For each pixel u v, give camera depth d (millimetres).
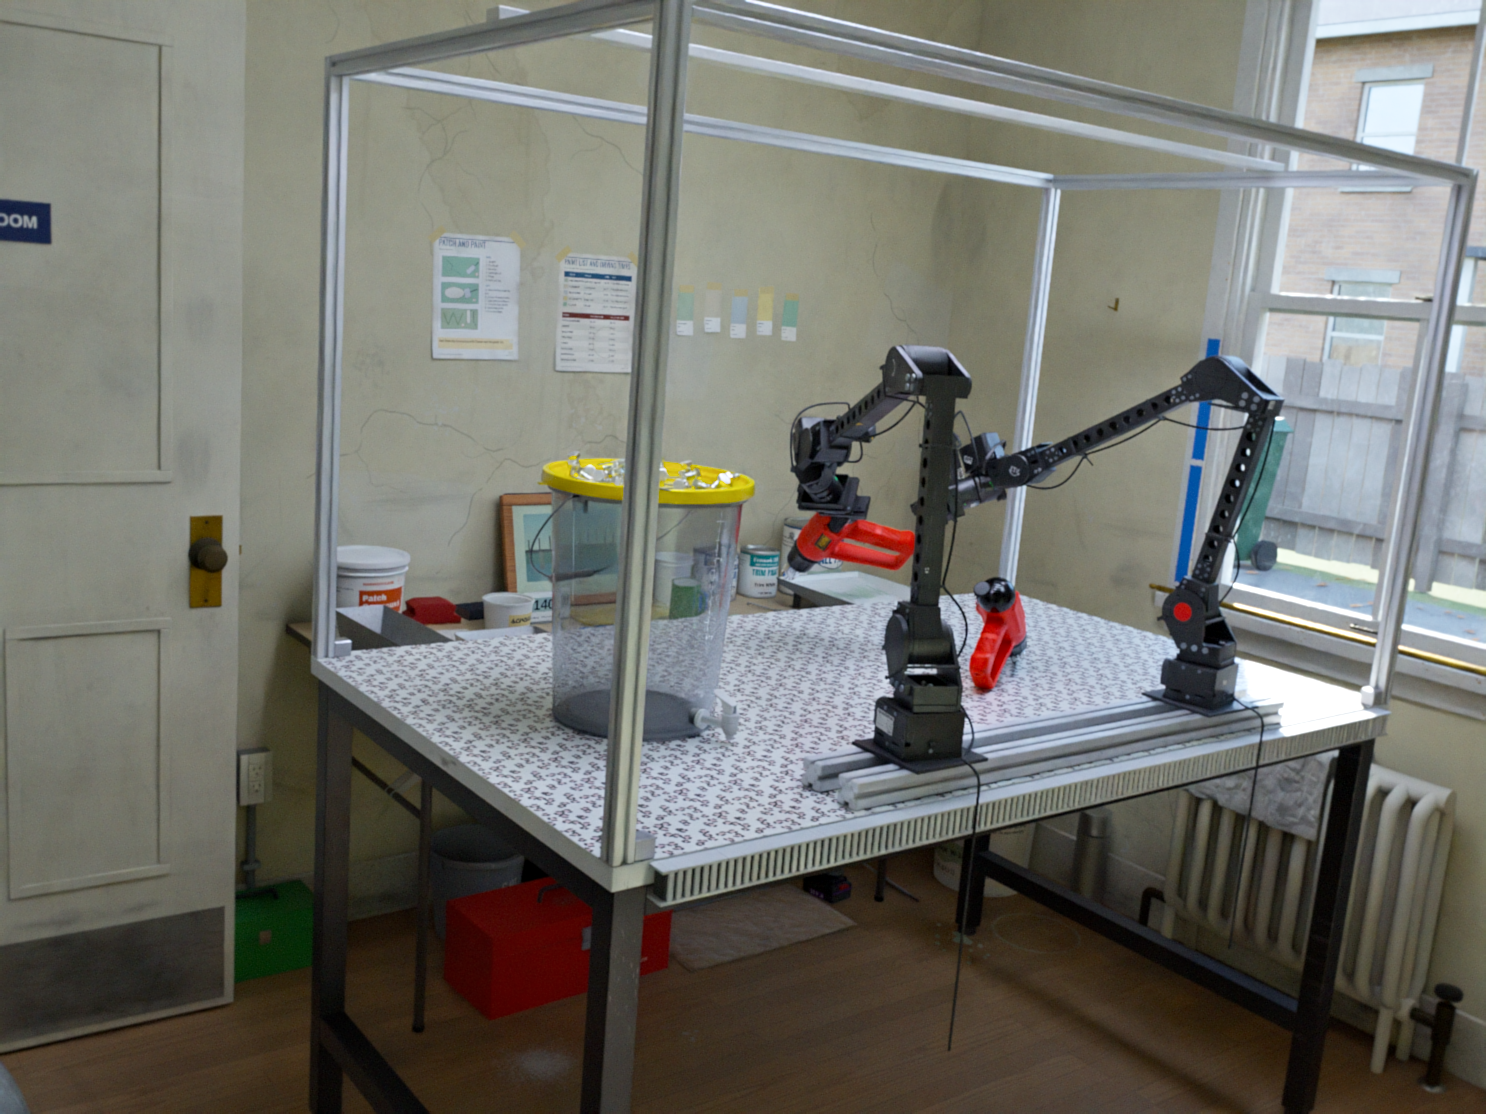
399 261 3125
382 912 3398
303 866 3269
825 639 2815
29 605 2557
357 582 2974
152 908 2793
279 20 2875
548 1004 3044
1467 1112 2909
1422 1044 3103
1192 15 3456
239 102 2592
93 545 2599
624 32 1878
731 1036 2974
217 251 2621
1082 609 3819
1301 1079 2801
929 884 3829
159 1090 2624
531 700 2262
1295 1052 2809
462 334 3245
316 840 2469
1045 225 3248
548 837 1770
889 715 1995
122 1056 2723
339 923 2486
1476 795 2998
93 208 2490
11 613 2542
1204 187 2913
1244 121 2075
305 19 2905
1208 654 2359
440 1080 2729
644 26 3373
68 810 2666
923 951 3432
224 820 2841
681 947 3334
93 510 2587
